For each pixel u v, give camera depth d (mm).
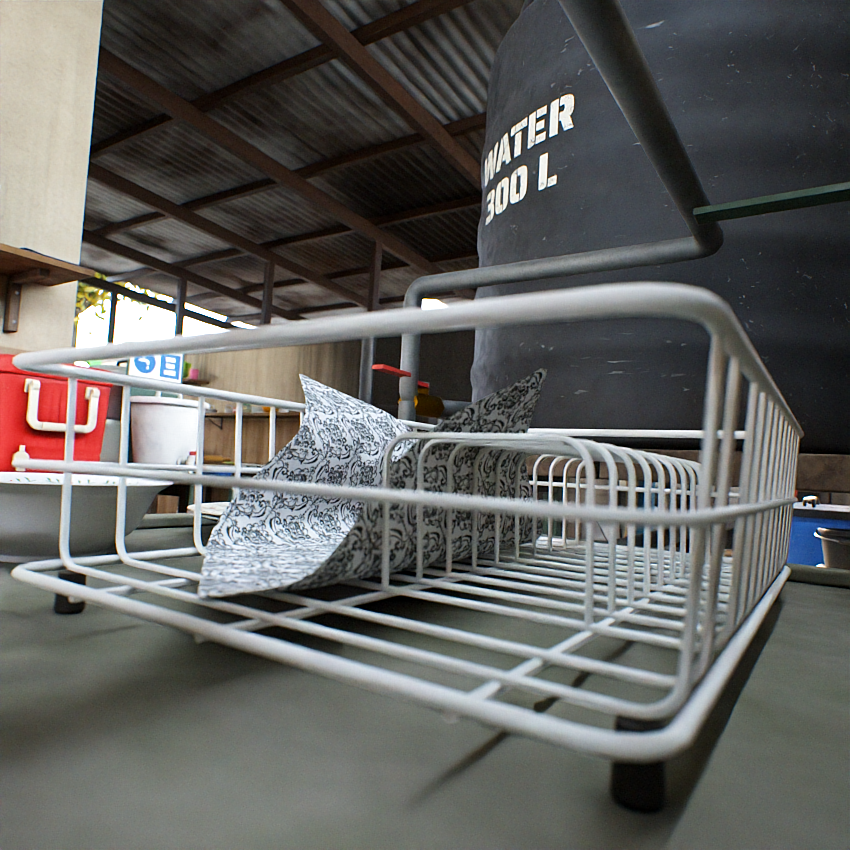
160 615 227
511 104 977
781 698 244
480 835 141
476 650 286
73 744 174
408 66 2982
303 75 3124
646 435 537
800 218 753
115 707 200
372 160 3853
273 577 308
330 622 321
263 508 430
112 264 6228
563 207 868
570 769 175
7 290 2030
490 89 1097
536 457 795
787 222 750
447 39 2801
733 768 181
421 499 165
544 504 147
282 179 3862
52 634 274
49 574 403
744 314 750
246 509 418
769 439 273
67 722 187
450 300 7194
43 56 2120
